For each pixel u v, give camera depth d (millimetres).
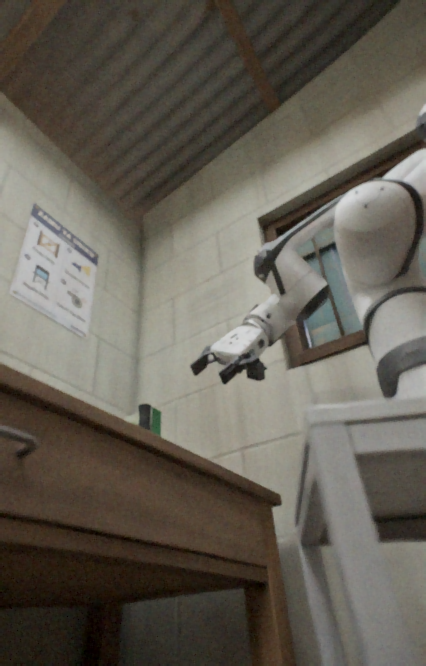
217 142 2010
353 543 285
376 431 327
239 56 1776
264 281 945
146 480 627
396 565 859
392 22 1690
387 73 1572
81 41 1630
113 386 1454
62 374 1280
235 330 965
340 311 1363
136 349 1650
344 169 1471
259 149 1820
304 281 899
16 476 458
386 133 1432
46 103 1760
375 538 285
